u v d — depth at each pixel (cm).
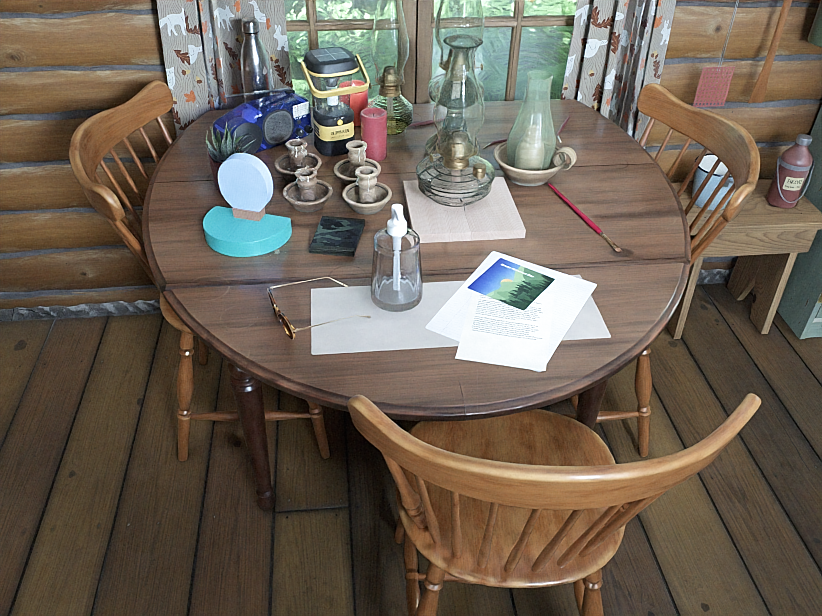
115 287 241.0
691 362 231.7
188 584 170.0
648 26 194.4
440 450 93.0
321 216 156.0
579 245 148.8
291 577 171.9
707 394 220.7
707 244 154.8
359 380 117.8
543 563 118.3
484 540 111.6
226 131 157.7
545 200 162.6
